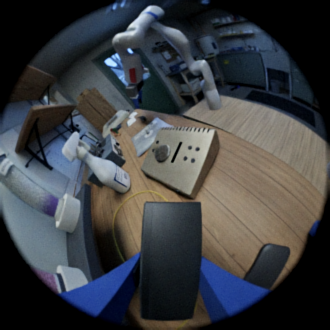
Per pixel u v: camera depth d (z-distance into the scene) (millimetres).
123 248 205
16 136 136
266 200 118
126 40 162
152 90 1919
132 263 52
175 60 1687
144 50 1327
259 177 145
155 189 264
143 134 457
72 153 187
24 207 71
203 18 715
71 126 662
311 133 138
